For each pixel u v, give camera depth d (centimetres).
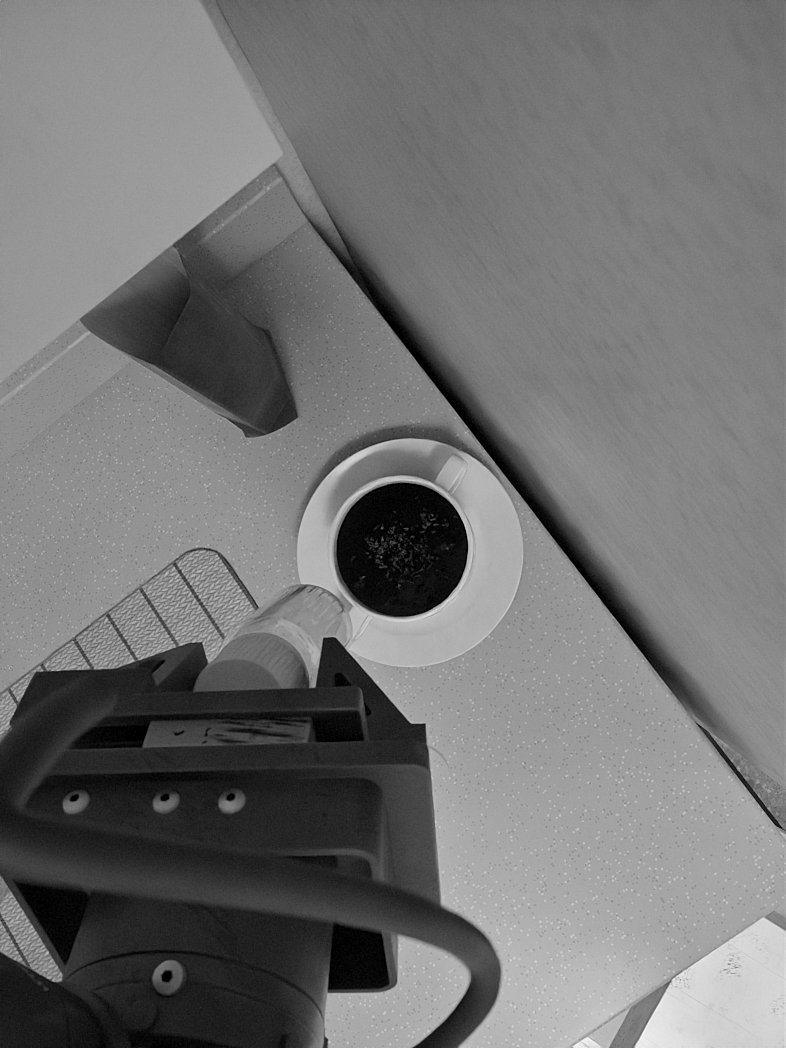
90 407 67.7
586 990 57.3
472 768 60.0
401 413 63.4
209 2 45.4
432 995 58.9
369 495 58.3
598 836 58.1
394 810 19.6
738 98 10.0
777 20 8.6
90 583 66.2
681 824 57.3
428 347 67.3
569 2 12.0
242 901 6.8
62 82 12.1
